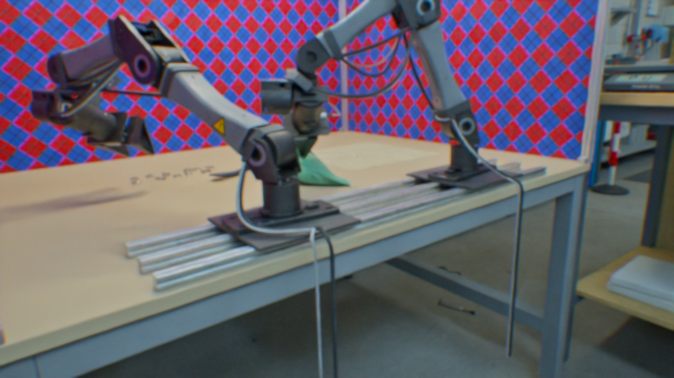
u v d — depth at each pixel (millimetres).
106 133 973
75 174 1283
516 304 1469
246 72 1726
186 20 1555
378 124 1898
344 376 1486
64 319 507
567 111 1275
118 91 851
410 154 1446
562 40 1252
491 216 1005
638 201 3303
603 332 1696
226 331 1767
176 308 580
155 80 763
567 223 1271
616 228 2769
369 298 1992
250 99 1756
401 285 2105
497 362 1537
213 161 1424
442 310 1877
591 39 1194
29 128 1336
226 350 1645
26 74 1309
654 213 1802
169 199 993
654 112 1191
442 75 952
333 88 1995
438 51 938
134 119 1003
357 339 1689
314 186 1072
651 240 1828
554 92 1294
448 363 1538
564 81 1267
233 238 693
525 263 2307
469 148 911
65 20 1343
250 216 710
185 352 1641
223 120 726
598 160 3768
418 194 947
